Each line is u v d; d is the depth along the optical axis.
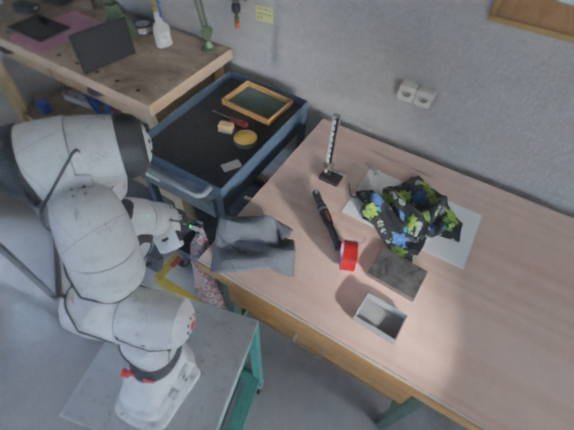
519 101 1.235
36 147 0.492
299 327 1.091
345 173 1.444
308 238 1.247
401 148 1.614
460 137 1.434
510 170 1.418
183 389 0.928
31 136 0.493
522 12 1.059
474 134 1.395
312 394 1.645
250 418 1.576
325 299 1.112
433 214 1.291
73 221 0.489
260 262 1.149
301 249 1.218
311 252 1.213
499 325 1.084
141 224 0.841
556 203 1.411
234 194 1.419
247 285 1.129
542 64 1.129
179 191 1.346
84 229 0.497
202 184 1.290
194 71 1.592
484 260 1.221
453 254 1.227
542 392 0.973
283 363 1.722
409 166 1.483
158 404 0.855
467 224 1.308
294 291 1.124
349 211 1.322
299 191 1.376
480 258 1.226
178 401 0.911
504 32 1.124
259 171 1.530
